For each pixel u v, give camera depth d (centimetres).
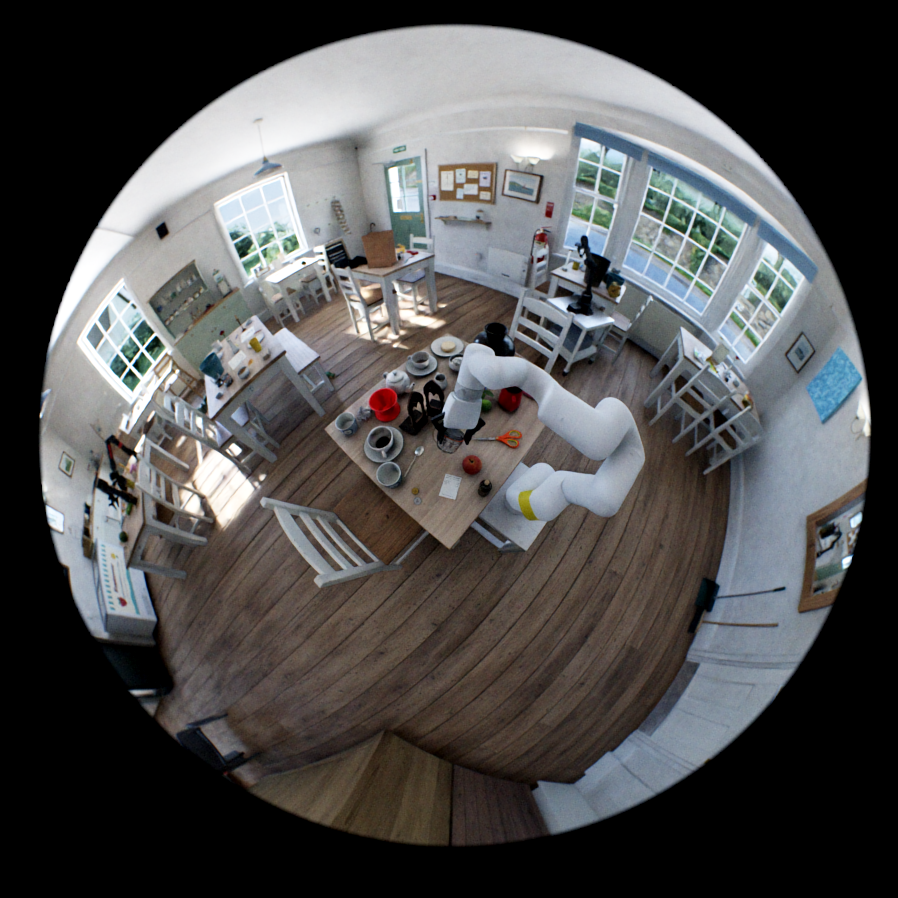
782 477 61.8
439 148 142.2
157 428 146.1
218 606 92.8
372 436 82.5
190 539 100.4
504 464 81.6
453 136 120.3
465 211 216.2
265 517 138.6
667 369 221.1
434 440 86.6
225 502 141.1
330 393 197.3
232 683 53.8
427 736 62.5
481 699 81.0
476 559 130.5
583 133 61.9
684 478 148.6
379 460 80.8
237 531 129.9
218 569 110.1
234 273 193.9
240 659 72.2
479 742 58.9
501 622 109.7
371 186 234.8
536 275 203.7
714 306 126.1
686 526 126.8
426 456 83.4
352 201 255.1
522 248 220.6
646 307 146.5
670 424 178.0
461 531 70.3
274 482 153.4
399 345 227.6
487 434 87.7
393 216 276.7
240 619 92.8
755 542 70.4
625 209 125.8
